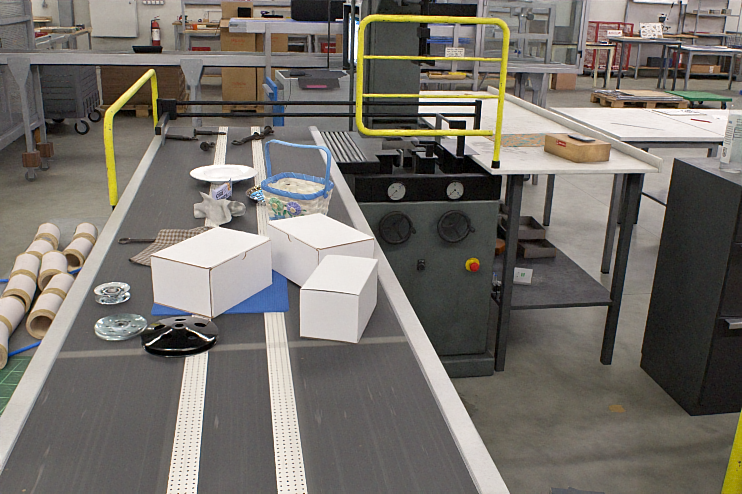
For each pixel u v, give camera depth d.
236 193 2.430
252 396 1.242
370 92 3.744
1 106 6.168
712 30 15.748
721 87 14.305
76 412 1.177
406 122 3.751
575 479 2.580
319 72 5.213
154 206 2.264
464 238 3.006
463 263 3.087
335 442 1.124
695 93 11.627
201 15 13.951
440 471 1.064
